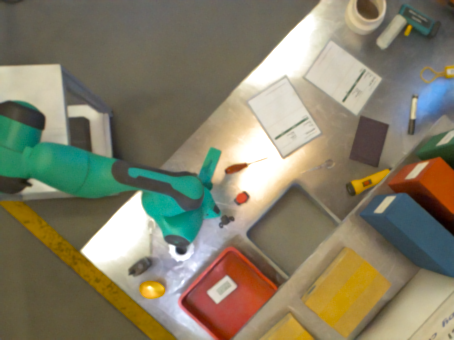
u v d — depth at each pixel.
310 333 1.777
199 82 3.077
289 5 3.102
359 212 1.769
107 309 3.100
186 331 2.238
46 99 2.099
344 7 2.225
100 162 1.598
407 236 1.483
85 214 3.057
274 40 3.105
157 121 3.067
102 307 3.097
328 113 2.244
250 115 2.212
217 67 3.082
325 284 1.671
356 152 2.249
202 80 3.078
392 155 2.281
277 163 2.235
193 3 3.049
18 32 2.965
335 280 1.673
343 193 2.270
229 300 2.244
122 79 3.034
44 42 2.982
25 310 3.055
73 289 3.075
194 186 1.723
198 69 3.073
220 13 3.067
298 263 2.264
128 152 3.061
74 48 2.999
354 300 1.682
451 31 2.275
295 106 2.224
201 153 2.202
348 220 1.767
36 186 2.114
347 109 2.247
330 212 2.209
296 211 2.251
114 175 1.599
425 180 1.478
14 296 3.045
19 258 3.035
